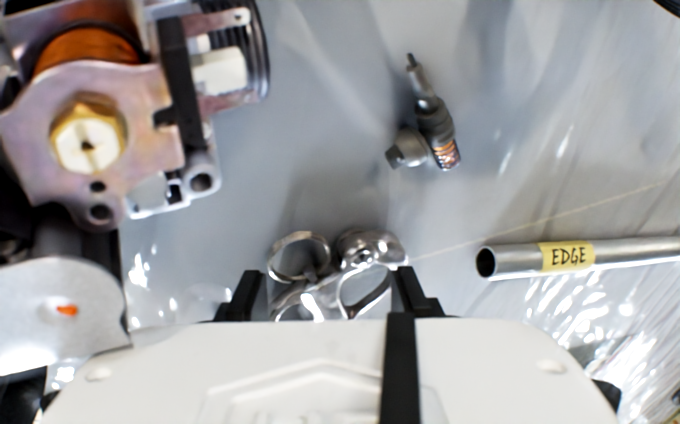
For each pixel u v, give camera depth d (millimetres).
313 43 149
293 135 169
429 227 222
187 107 82
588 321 352
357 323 111
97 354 103
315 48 150
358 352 98
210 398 86
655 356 494
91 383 92
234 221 187
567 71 185
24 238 80
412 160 174
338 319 225
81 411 83
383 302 250
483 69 173
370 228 211
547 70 181
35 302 82
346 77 160
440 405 81
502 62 173
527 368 89
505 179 216
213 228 186
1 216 79
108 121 71
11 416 141
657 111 217
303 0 139
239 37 110
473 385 85
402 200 205
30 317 84
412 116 178
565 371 90
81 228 89
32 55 81
